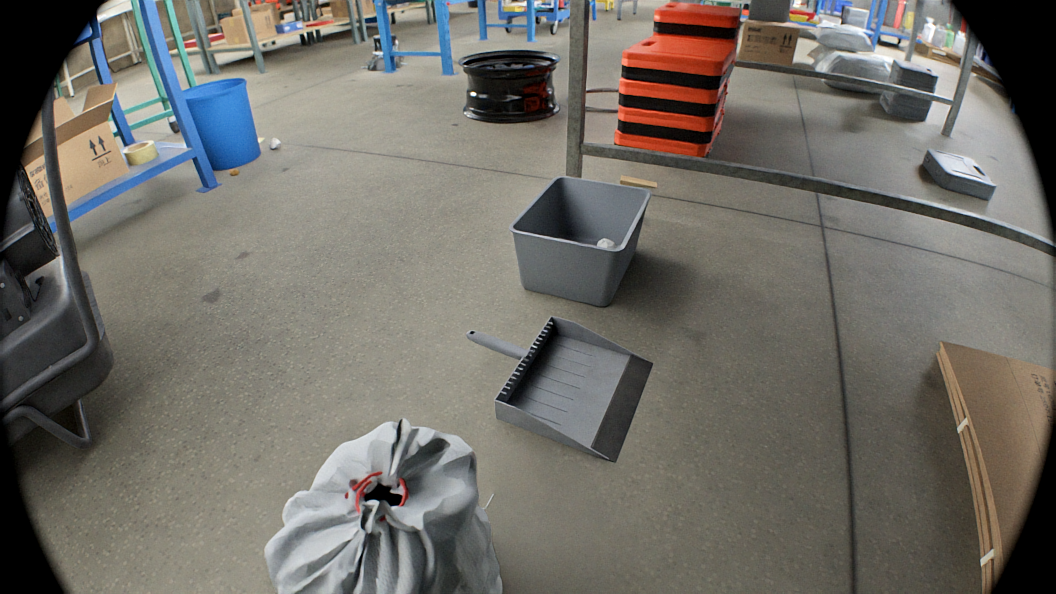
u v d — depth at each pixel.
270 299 1.075
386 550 0.356
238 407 0.823
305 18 4.129
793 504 0.657
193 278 1.158
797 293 1.047
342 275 1.143
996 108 2.750
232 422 0.796
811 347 0.909
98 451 0.741
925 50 4.184
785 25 2.981
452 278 1.121
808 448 0.730
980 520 0.595
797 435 0.750
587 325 0.977
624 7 6.107
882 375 0.844
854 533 0.615
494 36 4.063
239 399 0.838
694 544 0.621
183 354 0.935
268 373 0.889
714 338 0.937
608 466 0.720
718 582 0.579
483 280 1.112
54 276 0.705
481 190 1.499
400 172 1.634
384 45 2.868
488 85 1.969
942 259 1.156
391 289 1.092
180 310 1.053
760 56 3.141
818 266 1.131
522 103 1.996
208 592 0.571
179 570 0.591
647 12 5.615
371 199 1.471
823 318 0.977
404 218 1.364
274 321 1.011
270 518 0.658
